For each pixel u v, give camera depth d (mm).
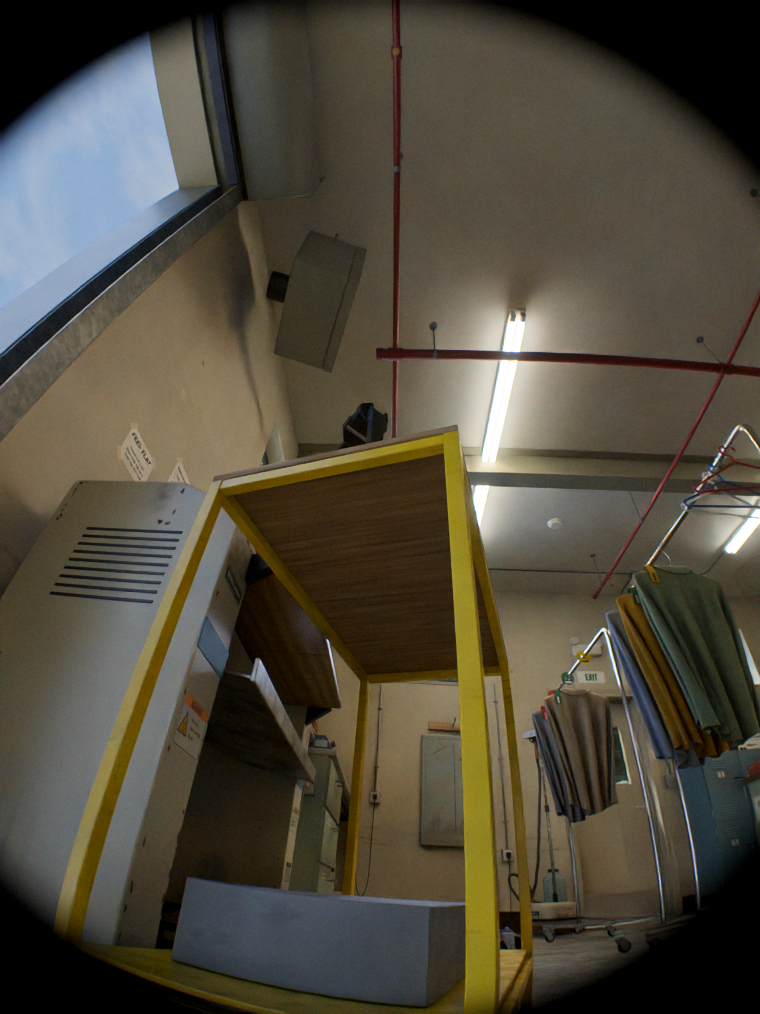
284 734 1194
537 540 4662
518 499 4248
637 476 3528
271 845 1540
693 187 2262
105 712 726
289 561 1023
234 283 2333
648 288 2742
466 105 2138
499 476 3641
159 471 1684
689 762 1633
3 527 971
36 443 1066
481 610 1114
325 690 1734
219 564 931
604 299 2833
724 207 2303
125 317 1409
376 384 3460
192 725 788
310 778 1599
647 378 3216
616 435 3619
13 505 1000
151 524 1012
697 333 2914
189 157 1926
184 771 753
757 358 2977
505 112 2142
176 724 728
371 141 2307
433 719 4425
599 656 4772
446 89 2090
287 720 1218
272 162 1968
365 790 4011
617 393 3336
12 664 784
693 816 3540
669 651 1630
